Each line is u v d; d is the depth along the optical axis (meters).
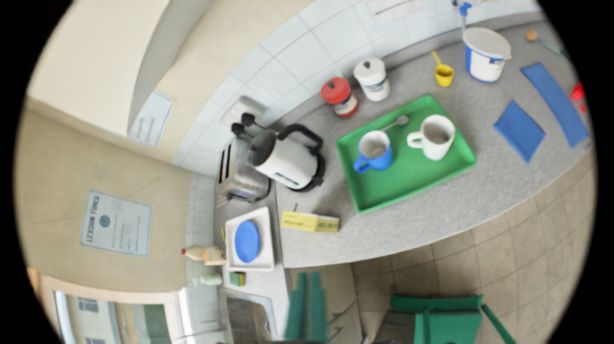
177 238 0.741
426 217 0.341
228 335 0.635
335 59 0.478
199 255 0.735
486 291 0.536
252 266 0.640
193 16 0.205
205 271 0.795
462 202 0.290
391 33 0.375
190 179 0.943
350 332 0.768
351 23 0.354
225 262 0.785
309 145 0.640
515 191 0.195
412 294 0.883
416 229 0.348
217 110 0.597
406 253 1.020
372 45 0.425
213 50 0.371
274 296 0.542
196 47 0.342
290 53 0.442
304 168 0.510
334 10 0.315
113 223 0.452
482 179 0.265
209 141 0.756
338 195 0.510
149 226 0.623
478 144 0.283
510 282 0.424
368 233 0.422
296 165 0.487
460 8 0.183
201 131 0.680
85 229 0.305
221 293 0.751
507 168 0.219
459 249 0.784
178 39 0.238
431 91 0.391
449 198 0.314
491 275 0.556
